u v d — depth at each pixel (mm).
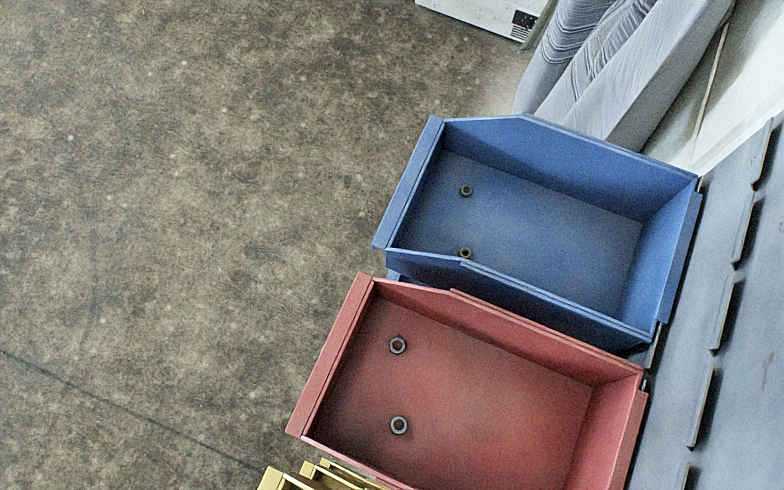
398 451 452
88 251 1962
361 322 468
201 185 2047
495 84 2206
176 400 1819
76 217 1998
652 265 445
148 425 1795
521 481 446
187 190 2039
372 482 811
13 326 1878
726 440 283
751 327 301
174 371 1846
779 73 430
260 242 1986
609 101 685
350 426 457
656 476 335
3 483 1735
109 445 1774
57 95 2142
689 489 297
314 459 1775
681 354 366
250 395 1829
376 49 2241
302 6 2294
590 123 730
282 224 2009
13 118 2109
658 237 458
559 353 419
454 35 2270
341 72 2206
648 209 490
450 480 446
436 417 460
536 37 1562
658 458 342
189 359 1859
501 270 499
